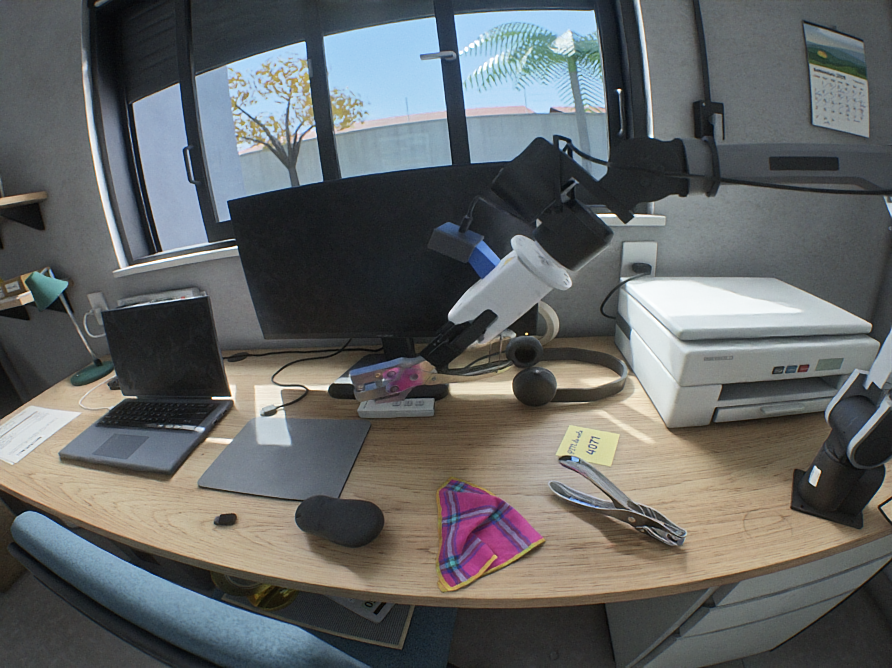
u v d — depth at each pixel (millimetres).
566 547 344
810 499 306
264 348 960
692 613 396
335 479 471
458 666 649
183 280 887
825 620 547
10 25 492
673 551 312
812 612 398
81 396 743
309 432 576
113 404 698
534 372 570
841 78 473
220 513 412
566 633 753
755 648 489
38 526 225
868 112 491
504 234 568
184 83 676
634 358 654
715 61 536
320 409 648
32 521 229
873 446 234
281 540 375
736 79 545
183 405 651
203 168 785
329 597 518
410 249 603
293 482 466
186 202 2466
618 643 623
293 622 473
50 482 436
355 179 561
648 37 538
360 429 577
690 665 518
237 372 819
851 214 625
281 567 338
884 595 495
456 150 732
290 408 656
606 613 775
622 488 411
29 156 727
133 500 422
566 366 720
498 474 464
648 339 580
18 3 455
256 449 538
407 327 671
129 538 356
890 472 304
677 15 501
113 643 642
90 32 574
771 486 357
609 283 795
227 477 475
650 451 464
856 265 679
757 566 265
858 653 412
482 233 572
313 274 651
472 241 350
